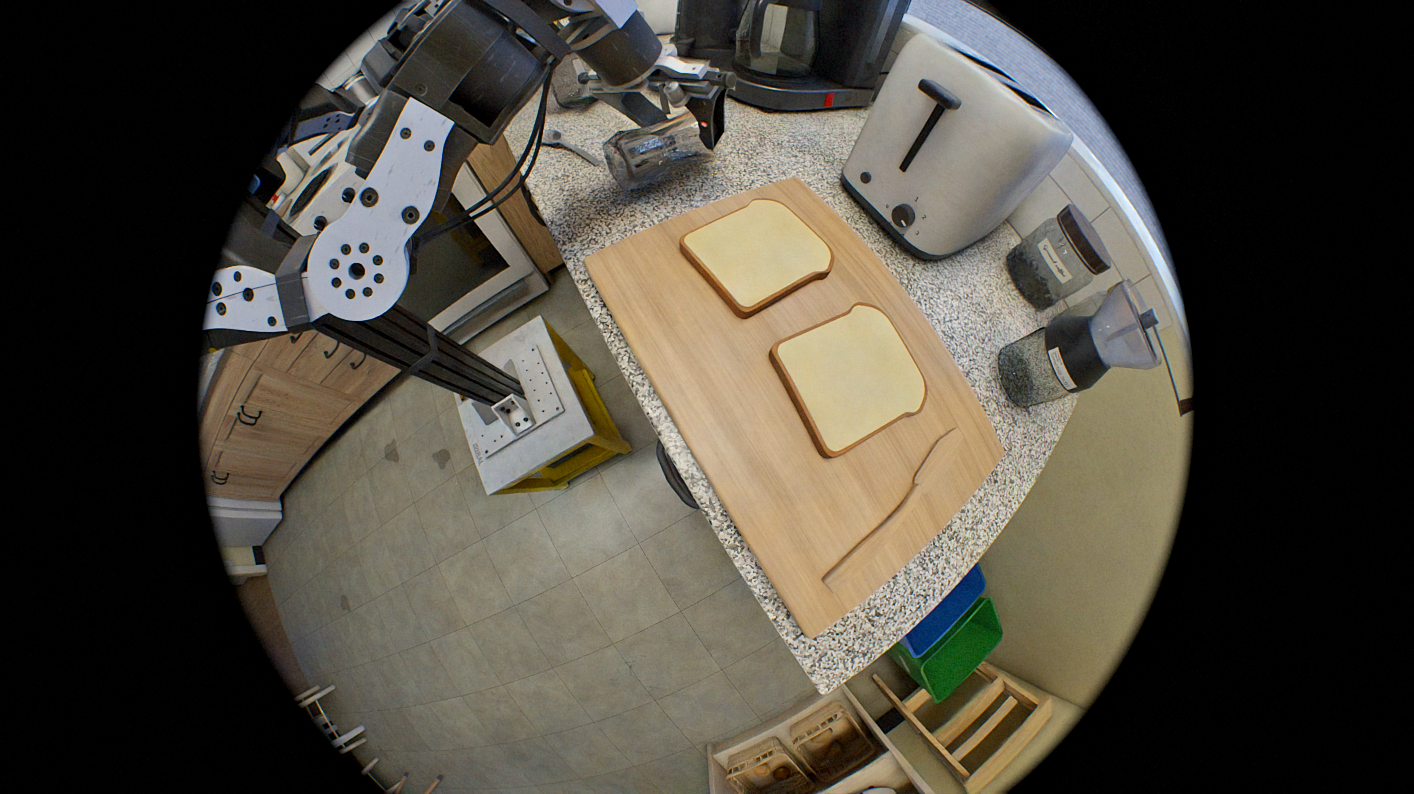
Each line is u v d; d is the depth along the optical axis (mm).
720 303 229
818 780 660
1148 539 164
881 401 200
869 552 178
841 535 190
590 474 1095
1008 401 232
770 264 225
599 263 238
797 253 229
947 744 471
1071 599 353
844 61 272
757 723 856
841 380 203
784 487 198
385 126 70
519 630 937
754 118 324
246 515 616
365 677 765
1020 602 534
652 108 235
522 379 676
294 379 641
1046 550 432
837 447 192
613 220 270
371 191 83
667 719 861
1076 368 147
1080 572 331
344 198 389
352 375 877
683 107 329
